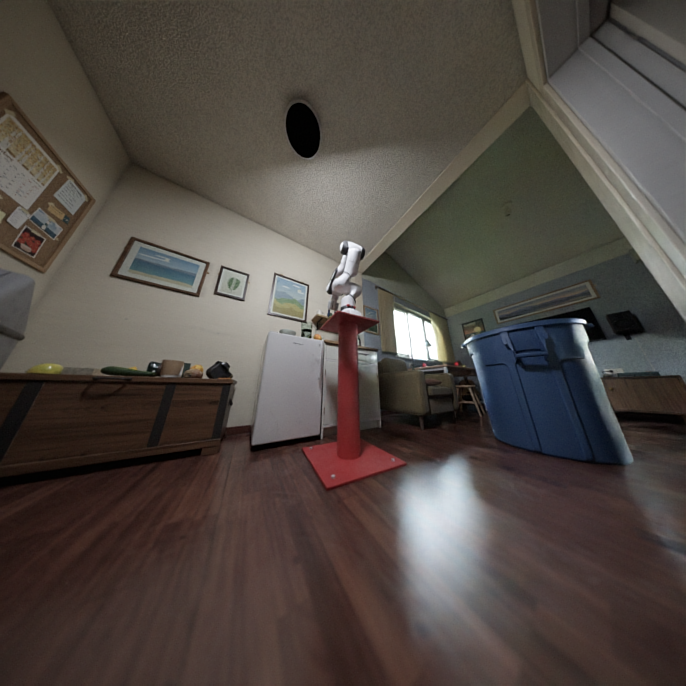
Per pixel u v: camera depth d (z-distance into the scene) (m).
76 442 0.694
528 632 0.250
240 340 1.510
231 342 1.466
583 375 0.907
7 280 0.553
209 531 0.427
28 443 0.636
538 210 2.257
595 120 0.646
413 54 0.931
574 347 0.937
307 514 0.488
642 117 0.558
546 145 1.798
